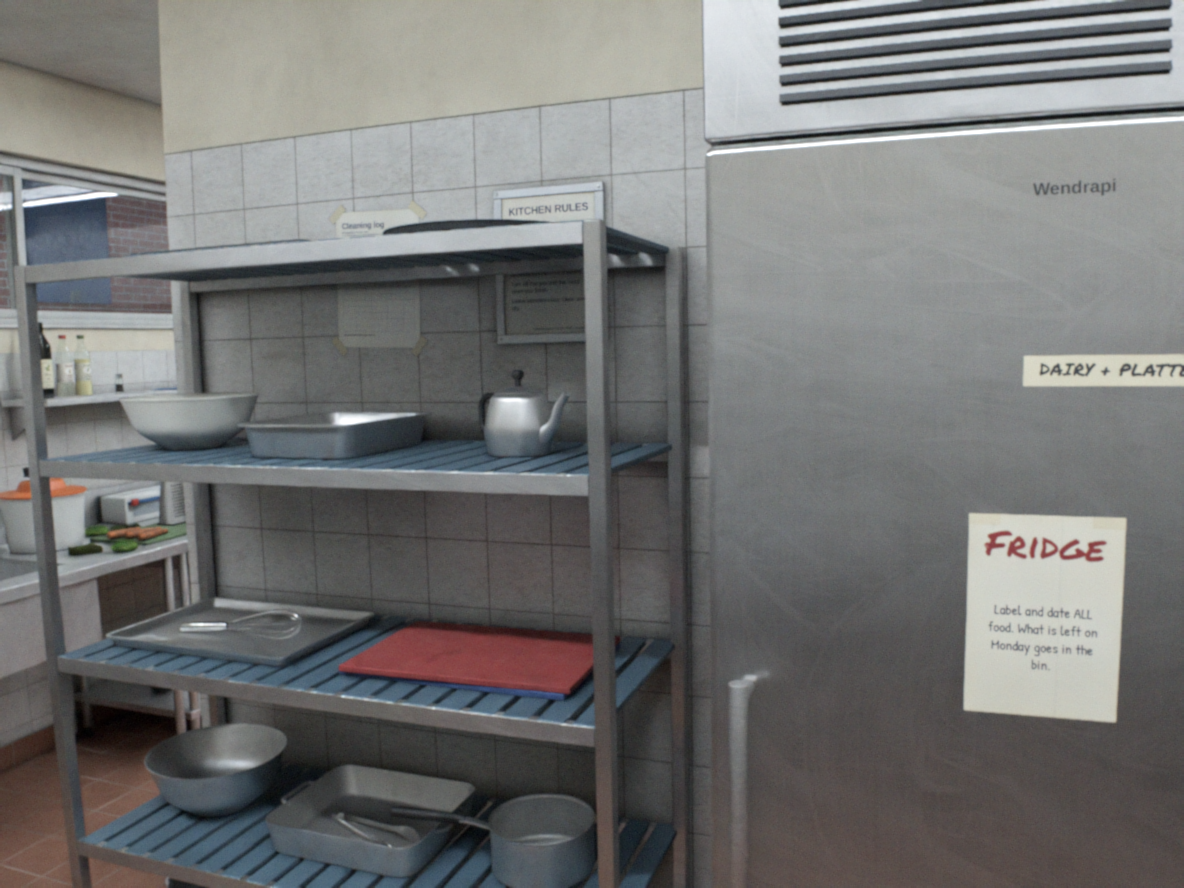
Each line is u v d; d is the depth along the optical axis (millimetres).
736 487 1050
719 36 1008
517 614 2058
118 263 1721
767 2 987
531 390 1711
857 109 969
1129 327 902
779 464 1031
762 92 999
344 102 2069
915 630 1001
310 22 2077
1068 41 896
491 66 1945
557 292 1941
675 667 1911
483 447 1880
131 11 3163
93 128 4041
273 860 1850
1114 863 956
